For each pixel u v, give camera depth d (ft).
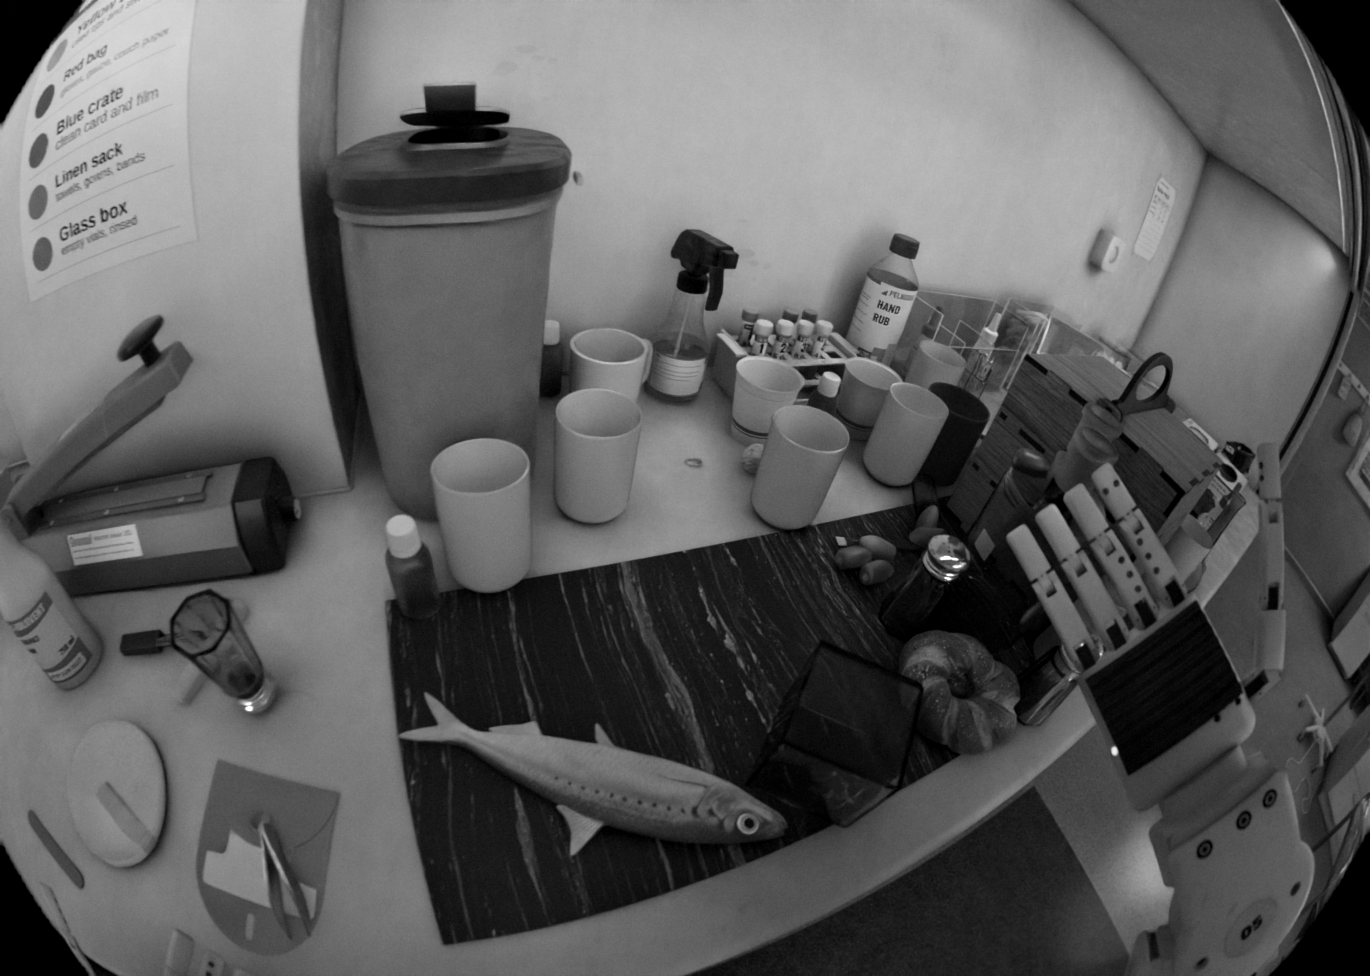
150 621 1.031
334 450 1.452
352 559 1.370
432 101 0.970
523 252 1.132
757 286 2.293
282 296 1.113
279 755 0.926
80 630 0.806
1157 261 3.329
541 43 1.357
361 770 0.965
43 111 0.337
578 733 1.140
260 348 1.164
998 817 4.102
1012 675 1.284
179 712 0.896
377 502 1.541
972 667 1.308
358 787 0.935
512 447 1.322
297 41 0.735
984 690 1.260
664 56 1.517
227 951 0.543
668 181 1.846
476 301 1.127
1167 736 0.586
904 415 1.807
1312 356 2.251
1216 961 0.245
